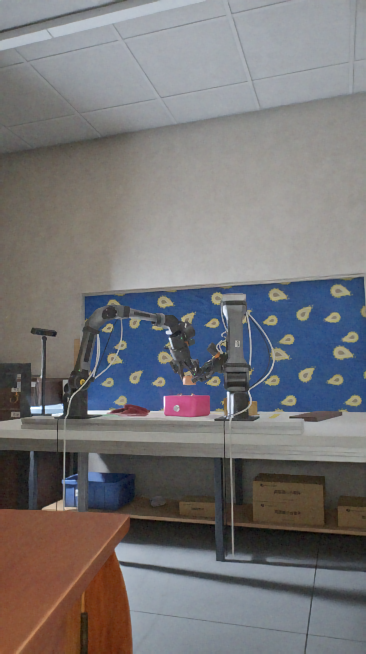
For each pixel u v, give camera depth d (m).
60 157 3.880
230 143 3.474
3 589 0.520
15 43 2.642
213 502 2.926
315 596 2.207
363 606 2.106
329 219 3.227
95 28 2.607
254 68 2.967
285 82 3.114
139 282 3.587
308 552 2.754
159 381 2.717
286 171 3.338
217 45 2.756
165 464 3.410
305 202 3.282
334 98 3.286
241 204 3.411
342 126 3.254
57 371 3.722
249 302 2.604
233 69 2.974
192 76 3.037
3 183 4.020
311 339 2.492
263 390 2.542
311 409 2.463
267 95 3.256
